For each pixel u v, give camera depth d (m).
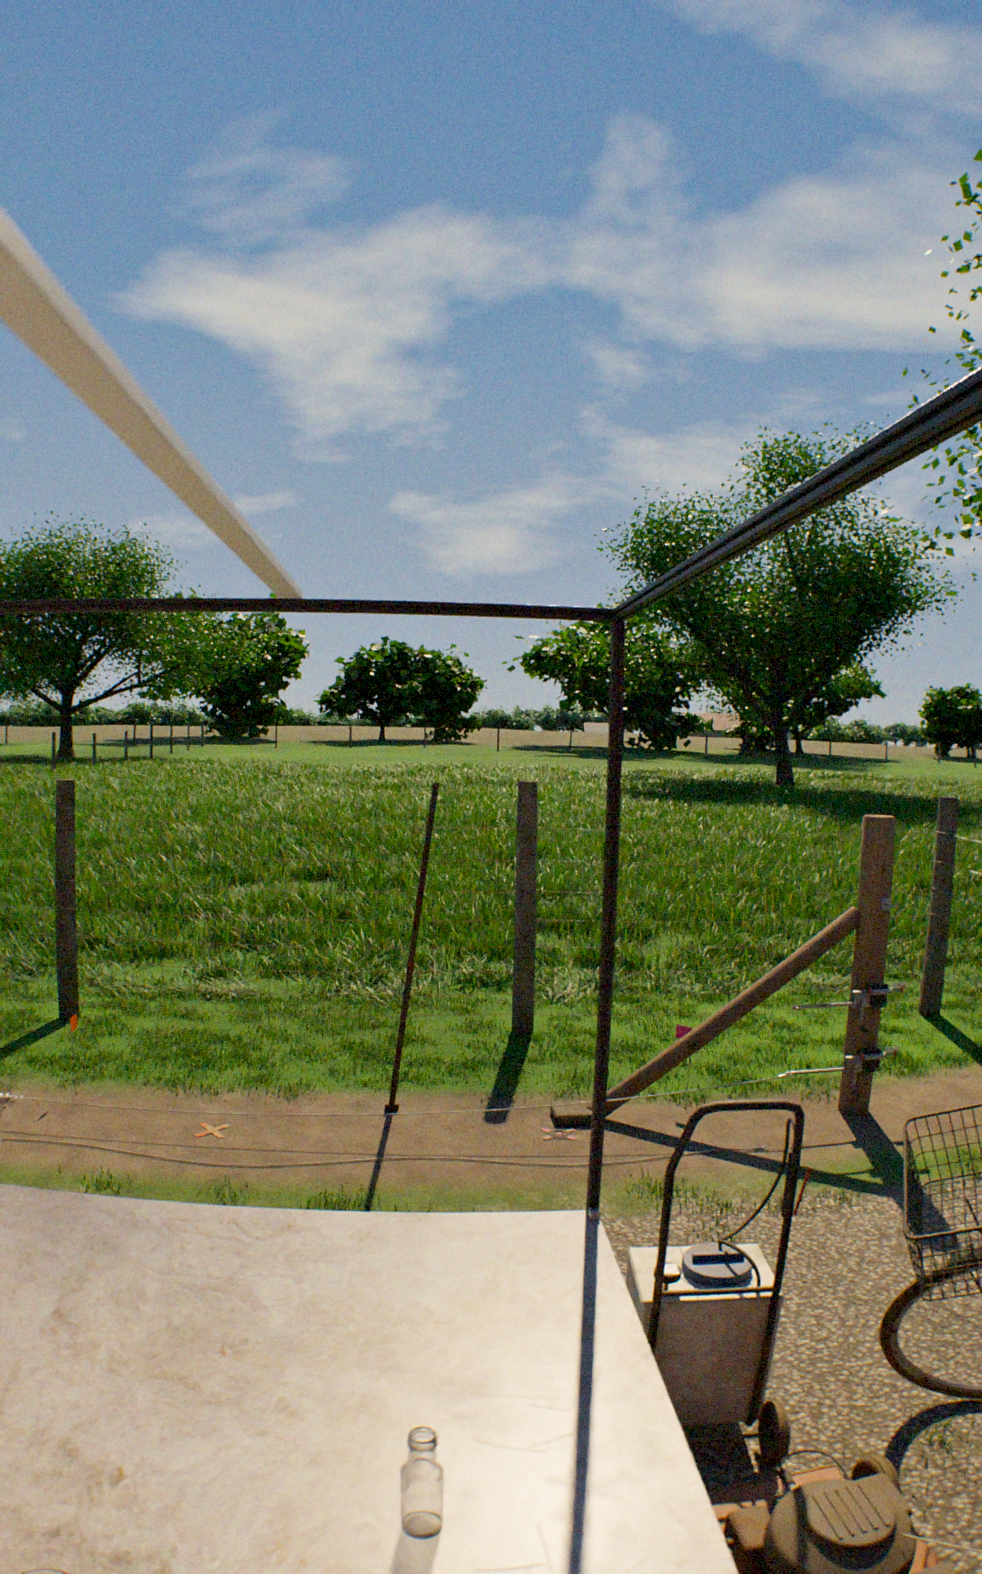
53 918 6.853
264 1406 0.969
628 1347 1.121
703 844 13.095
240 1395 0.986
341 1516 0.790
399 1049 3.984
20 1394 0.915
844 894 9.620
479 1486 0.850
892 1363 1.889
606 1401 1.005
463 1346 1.125
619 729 1.467
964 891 8.912
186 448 0.692
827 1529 1.170
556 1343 1.134
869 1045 3.876
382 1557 0.733
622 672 1.462
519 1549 0.751
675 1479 0.853
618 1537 0.765
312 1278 1.280
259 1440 0.904
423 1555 0.739
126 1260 1.274
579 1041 5.016
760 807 20.467
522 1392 1.026
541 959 6.401
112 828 13.150
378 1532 0.770
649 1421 0.961
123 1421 0.903
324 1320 1.171
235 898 8.436
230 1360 1.057
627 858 11.651
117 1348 1.048
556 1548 0.752
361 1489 0.836
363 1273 1.304
